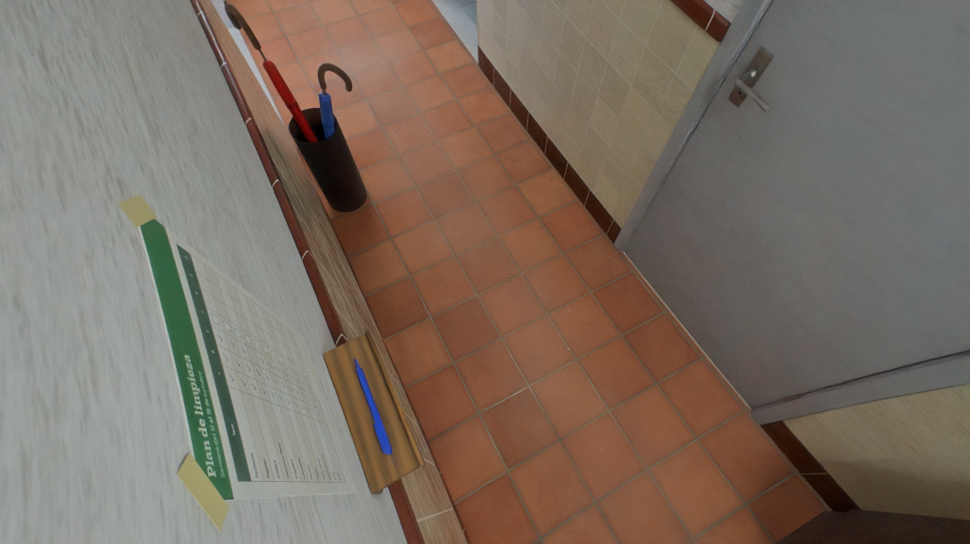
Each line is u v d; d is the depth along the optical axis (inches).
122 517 7.37
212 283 14.64
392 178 91.25
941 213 38.43
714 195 57.37
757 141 49.05
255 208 26.80
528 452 66.84
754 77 46.24
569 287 79.77
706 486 65.15
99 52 16.12
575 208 87.95
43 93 11.39
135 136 15.04
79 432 7.32
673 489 64.87
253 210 26.00
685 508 63.84
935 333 42.81
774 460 66.94
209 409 10.87
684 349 74.50
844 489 60.51
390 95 102.34
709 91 51.16
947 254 39.34
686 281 69.96
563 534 62.15
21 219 8.46
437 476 57.51
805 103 43.36
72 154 11.04
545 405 70.04
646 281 80.40
